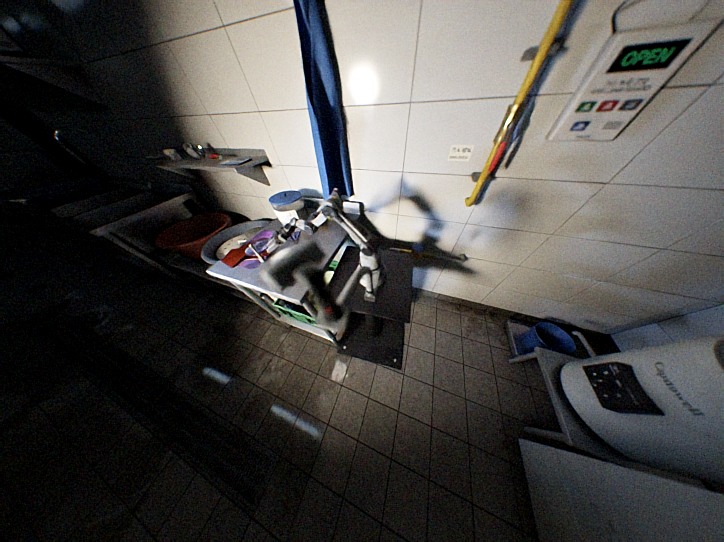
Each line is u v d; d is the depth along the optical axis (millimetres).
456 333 1278
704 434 437
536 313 1211
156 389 1173
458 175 733
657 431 512
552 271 921
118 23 737
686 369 469
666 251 683
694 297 776
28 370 1248
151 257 1753
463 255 1022
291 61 637
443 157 701
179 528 742
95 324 1496
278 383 1108
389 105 636
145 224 1280
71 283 1885
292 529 726
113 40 796
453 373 1098
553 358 884
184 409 1086
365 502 765
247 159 920
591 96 450
